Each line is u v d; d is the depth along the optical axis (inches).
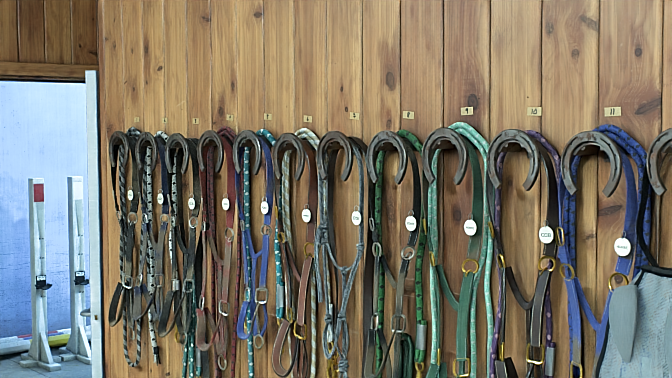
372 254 88.74
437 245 82.02
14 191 320.14
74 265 301.02
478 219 76.89
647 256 64.07
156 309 120.19
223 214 107.85
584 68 70.75
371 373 84.82
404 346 85.42
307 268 93.44
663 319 64.81
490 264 77.75
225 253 104.75
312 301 94.50
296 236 97.85
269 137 99.14
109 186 128.29
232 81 105.33
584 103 70.89
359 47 89.35
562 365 73.43
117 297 122.31
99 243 151.24
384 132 83.24
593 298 71.10
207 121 109.46
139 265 120.51
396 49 85.63
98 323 151.98
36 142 324.27
